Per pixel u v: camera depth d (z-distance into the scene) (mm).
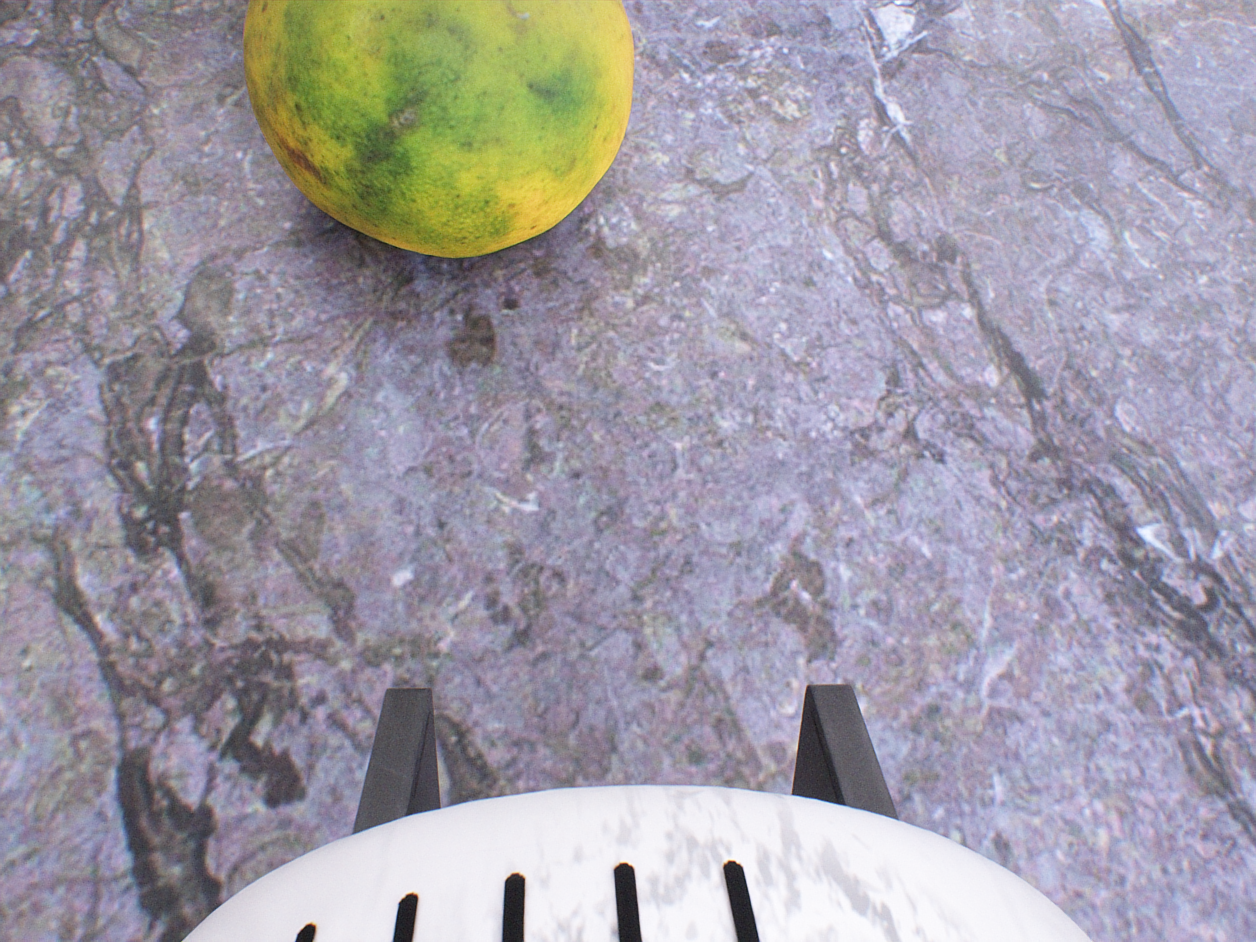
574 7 200
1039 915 68
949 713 207
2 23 255
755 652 208
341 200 208
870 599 215
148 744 188
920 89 278
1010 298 252
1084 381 244
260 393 220
